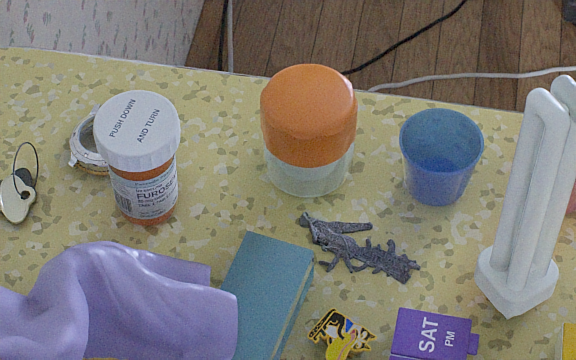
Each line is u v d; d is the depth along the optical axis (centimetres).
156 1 141.0
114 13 123.5
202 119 70.7
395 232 65.8
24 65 73.4
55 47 105.8
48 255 65.0
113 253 56.9
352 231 65.7
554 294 63.2
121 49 128.3
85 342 54.6
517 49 173.8
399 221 66.2
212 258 64.9
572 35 175.4
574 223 66.0
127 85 72.3
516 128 70.1
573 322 62.2
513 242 58.3
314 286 63.7
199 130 70.2
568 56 172.9
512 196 55.4
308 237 65.6
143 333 57.5
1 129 70.3
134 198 64.0
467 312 62.7
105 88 72.2
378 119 70.5
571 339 58.8
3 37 92.5
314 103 63.7
